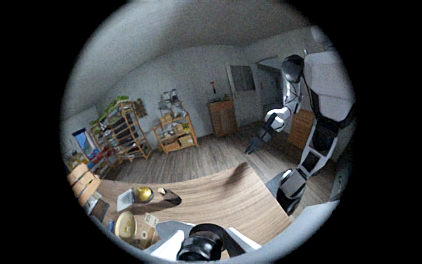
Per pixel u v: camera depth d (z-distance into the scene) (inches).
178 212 5.46
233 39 44.39
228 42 52.19
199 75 70.35
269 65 76.74
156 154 76.01
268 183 22.75
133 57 28.11
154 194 7.70
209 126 92.97
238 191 7.36
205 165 53.08
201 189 8.82
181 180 43.11
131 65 36.85
